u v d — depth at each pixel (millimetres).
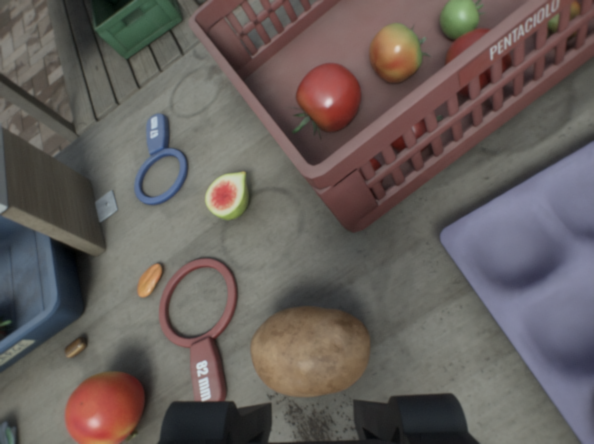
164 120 626
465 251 363
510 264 370
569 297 334
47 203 531
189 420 134
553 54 424
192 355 448
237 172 544
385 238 429
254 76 587
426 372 366
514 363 343
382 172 381
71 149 713
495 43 329
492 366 348
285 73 565
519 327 325
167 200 573
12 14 3222
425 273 399
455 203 414
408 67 448
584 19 364
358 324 365
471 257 364
